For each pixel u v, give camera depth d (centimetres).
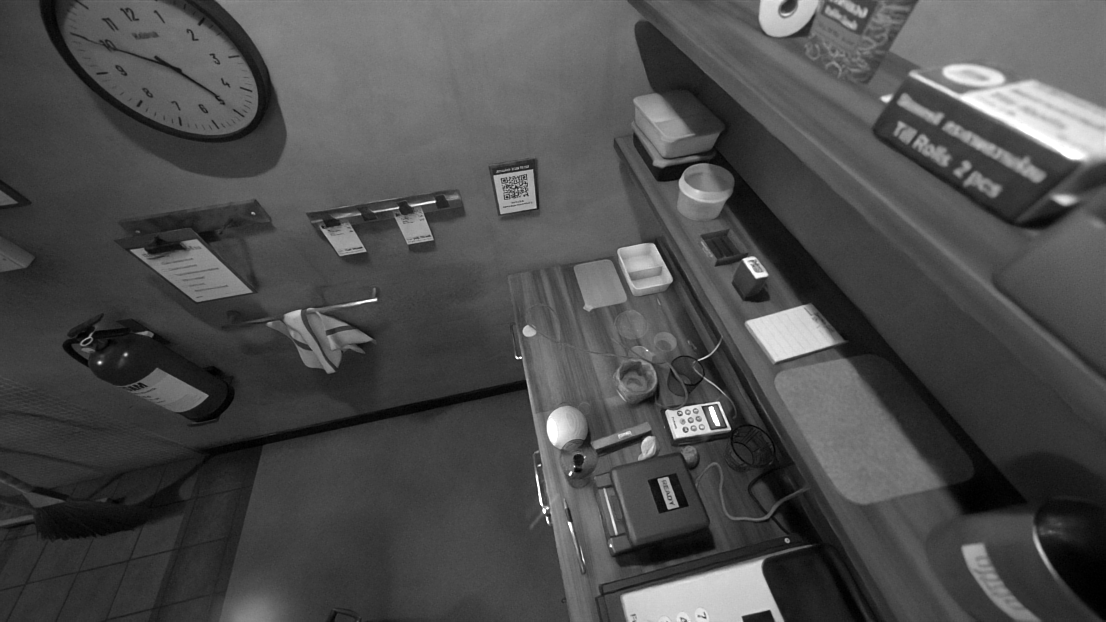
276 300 117.3
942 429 48.7
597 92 87.9
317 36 69.4
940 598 38.9
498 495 170.0
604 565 77.7
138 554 161.9
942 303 48.7
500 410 193.9
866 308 59.4
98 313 107.3
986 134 28.9
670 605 61.6
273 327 122.4
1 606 152.9
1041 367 23.8
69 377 124.8
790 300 62.3
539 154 97.2
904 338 54.4
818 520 79.7
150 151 78.4
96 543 165.1
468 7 70.7
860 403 51.2
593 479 87.6
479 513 166.0
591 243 126.5
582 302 118.8
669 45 83.2
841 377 53.6
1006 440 44.7
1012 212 28.5
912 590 39.4
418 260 116.6
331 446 186.4
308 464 181.7
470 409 194.9
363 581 152.9
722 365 99.8
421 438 186.9
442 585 151.1
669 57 85.2
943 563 39.0
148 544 164.1
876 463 46.6
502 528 162.1
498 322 150.6
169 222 89.3
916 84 32.6
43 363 117.7
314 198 93.8
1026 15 36.7
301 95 76.2
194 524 168.0
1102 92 33.1
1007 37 38.2
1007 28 38.1
